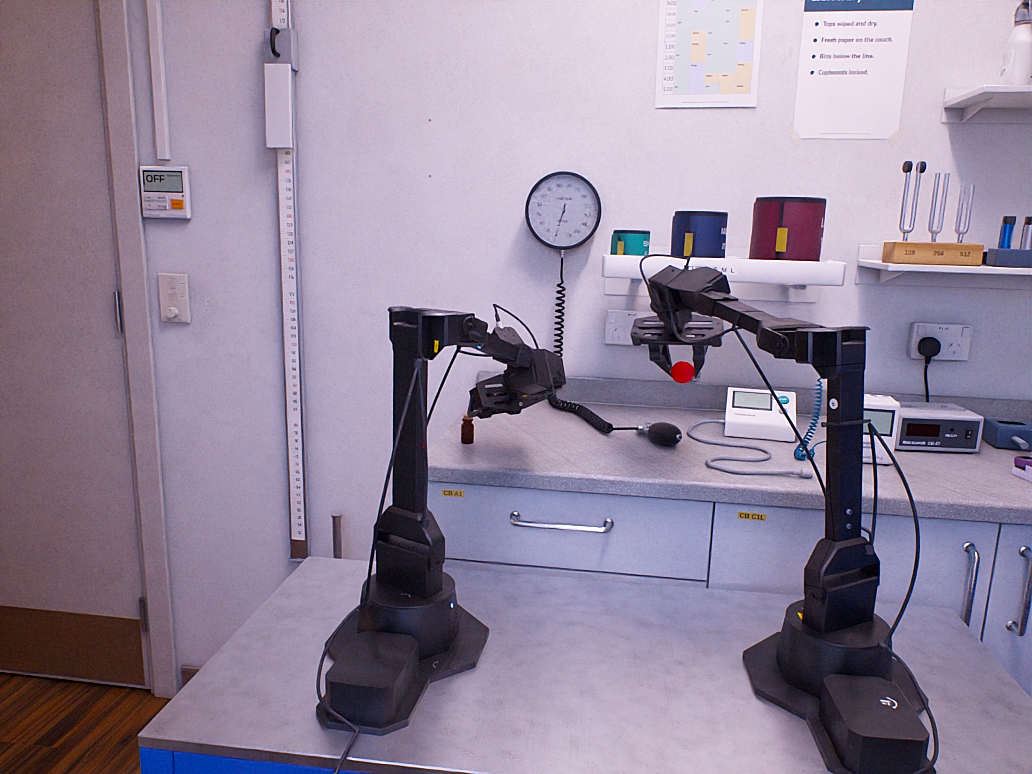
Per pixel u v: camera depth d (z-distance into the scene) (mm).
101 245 1921
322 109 1771
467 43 1697
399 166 1773
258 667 987
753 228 1545
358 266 1835
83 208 1907
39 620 2179
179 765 857
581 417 1670
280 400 1934
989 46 1556
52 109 1866
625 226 1729
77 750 1933
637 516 1310
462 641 1044
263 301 1886
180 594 2092
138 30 1794
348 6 1716
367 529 1973
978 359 1681
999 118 1576
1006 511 1203
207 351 1935
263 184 1826
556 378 1235
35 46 1840
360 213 1808
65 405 2028
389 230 1806
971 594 1220
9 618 2192
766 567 1296
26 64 1853
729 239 1703
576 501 1320
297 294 1849
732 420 1535
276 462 1970
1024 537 1226
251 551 2034
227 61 1779
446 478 1324
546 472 1299
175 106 1818
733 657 1041
